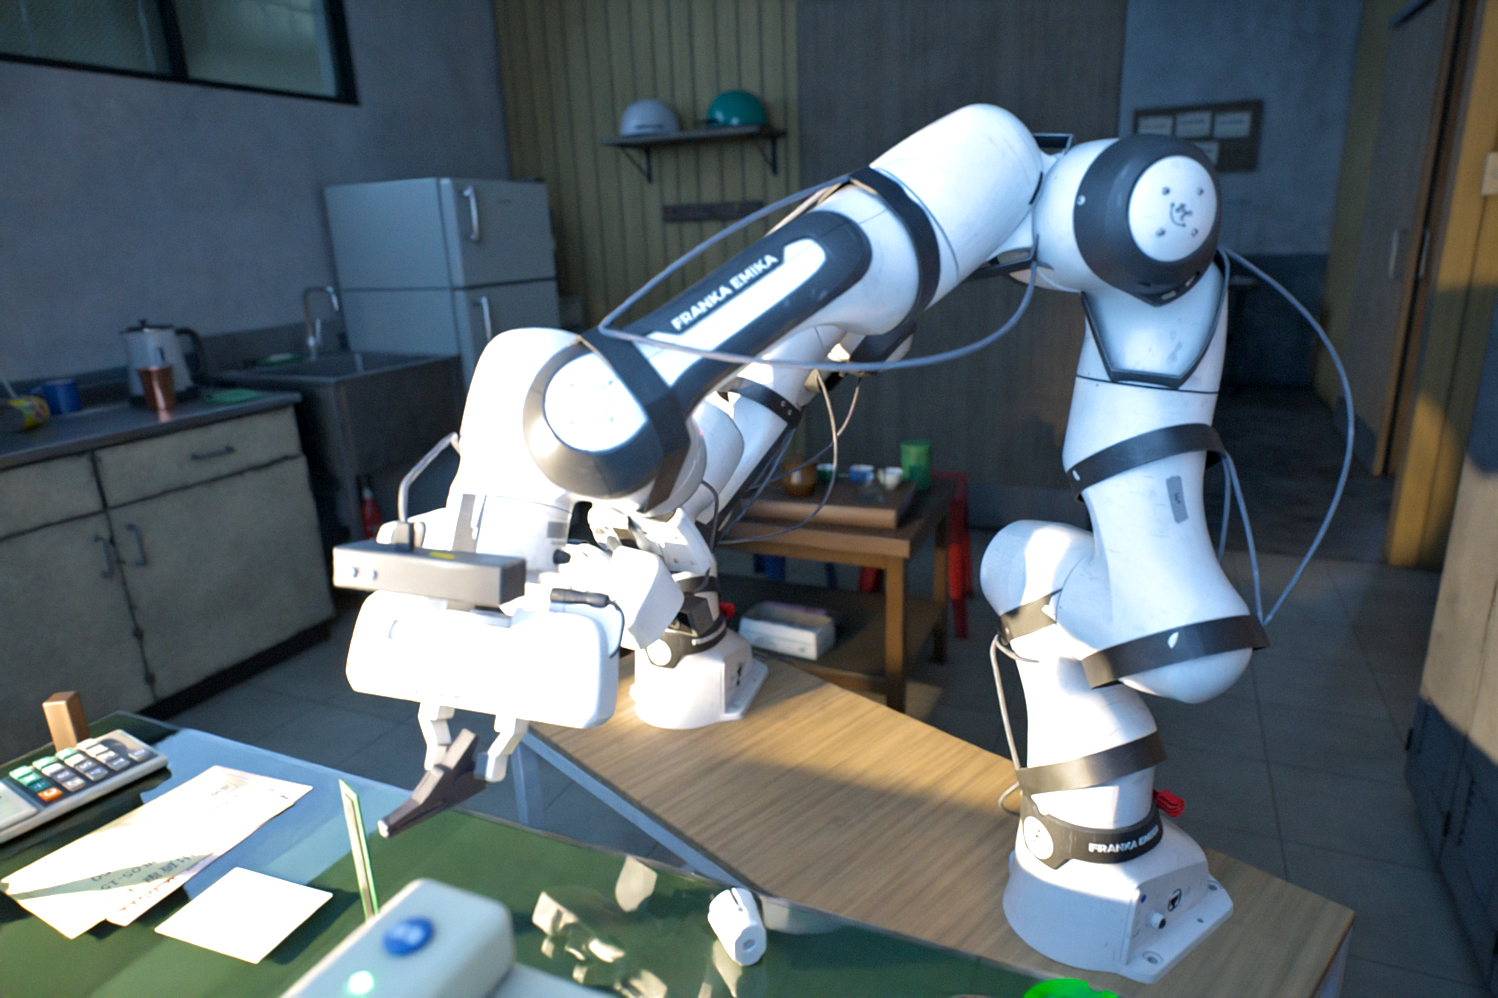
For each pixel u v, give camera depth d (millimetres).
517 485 628
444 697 631
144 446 2342
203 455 2457
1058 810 812
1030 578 799
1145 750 783
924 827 1025
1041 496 3621
